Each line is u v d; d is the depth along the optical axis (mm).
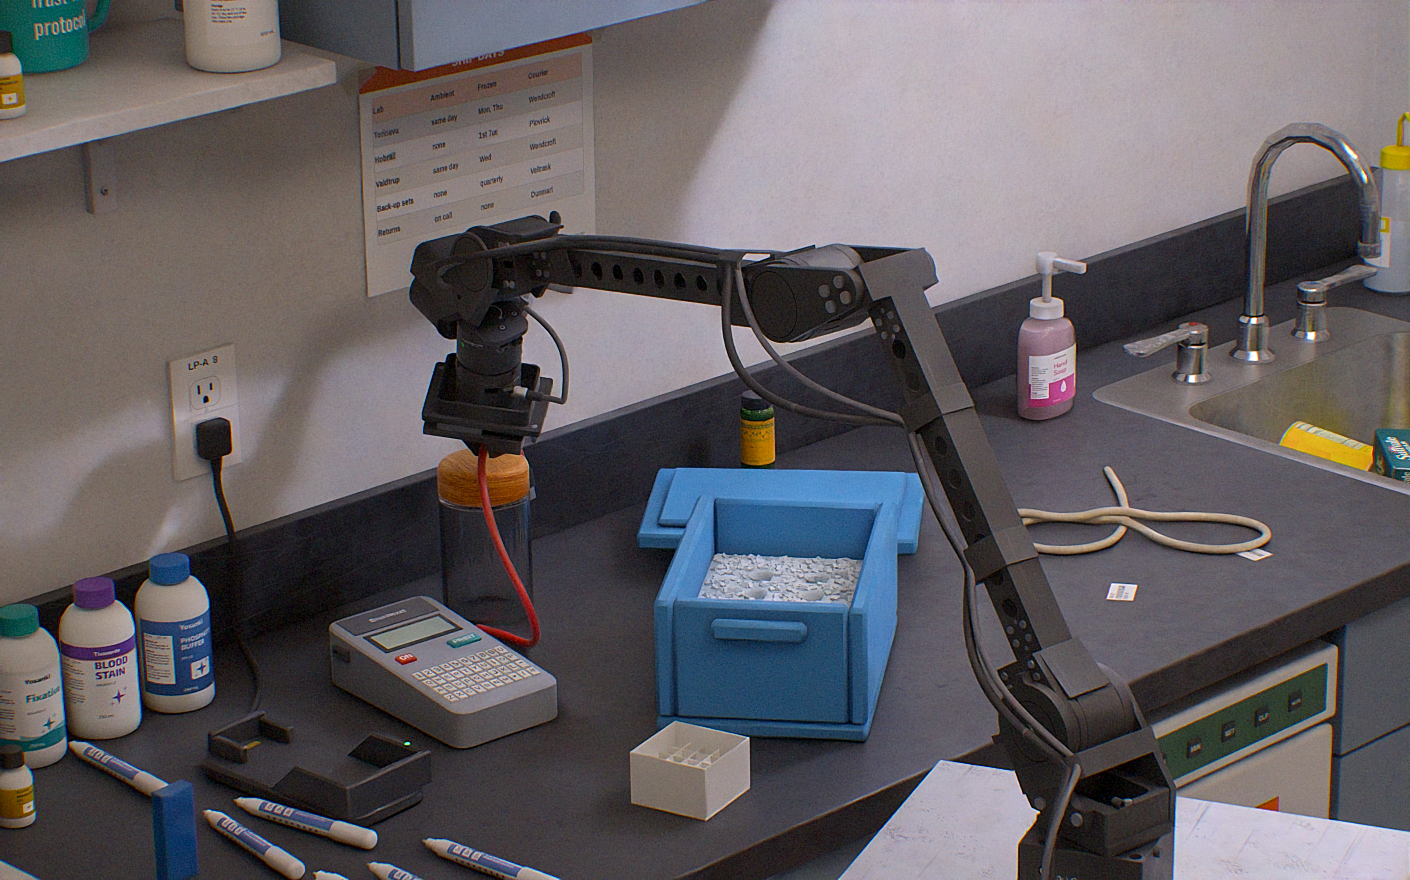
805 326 2991
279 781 3182
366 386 3592
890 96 3986
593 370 3788
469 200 3622
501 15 3168
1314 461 3916
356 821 3145
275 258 3481
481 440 3438
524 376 3465
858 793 3203
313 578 3568
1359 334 4293
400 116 3539
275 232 3473
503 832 3145
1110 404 4094
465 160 3606
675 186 3804
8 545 3355
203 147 3395
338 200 3515
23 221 3283
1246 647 3517
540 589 3634
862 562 3495
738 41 3815
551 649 3498
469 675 3342
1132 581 3629
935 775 3181
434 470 3654
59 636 3314
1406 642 3739
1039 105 4150
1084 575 3645
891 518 3456
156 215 3378
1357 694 3703
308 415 3552
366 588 3616
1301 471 3896
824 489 3713
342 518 3575
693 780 3152
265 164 3447
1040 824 2932
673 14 3746
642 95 3744
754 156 3870
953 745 3290
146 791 3212
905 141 4018
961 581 3636
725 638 3266
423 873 3077
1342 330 4306
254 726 3289
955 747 3286
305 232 3497
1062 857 2902
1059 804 2843
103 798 3217
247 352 3485
